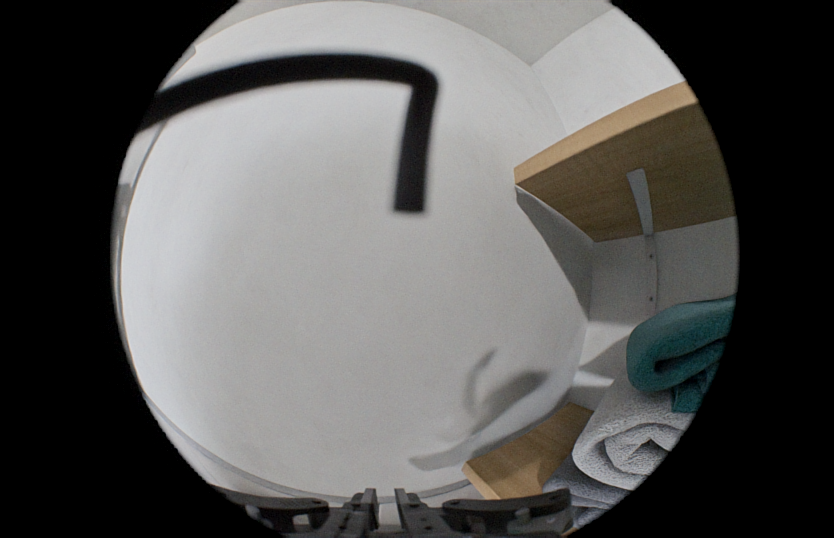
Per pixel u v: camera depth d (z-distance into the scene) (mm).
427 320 127
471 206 151
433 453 113
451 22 249
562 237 207
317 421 86
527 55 327
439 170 143
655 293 111
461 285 140
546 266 184
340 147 115
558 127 285
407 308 123
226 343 69
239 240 83
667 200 62
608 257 218
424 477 103
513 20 187
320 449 78
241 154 82
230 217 80
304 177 104
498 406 145
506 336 153
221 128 68
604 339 190
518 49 315
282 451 61
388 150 129
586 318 230
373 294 116
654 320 74
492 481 72
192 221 61
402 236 127
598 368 179
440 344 129
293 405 82
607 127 59
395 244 124
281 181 98
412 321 123
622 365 136
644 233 134
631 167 69
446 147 149
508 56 306
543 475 59
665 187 54
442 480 109
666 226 92
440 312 131
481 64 214
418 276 128
